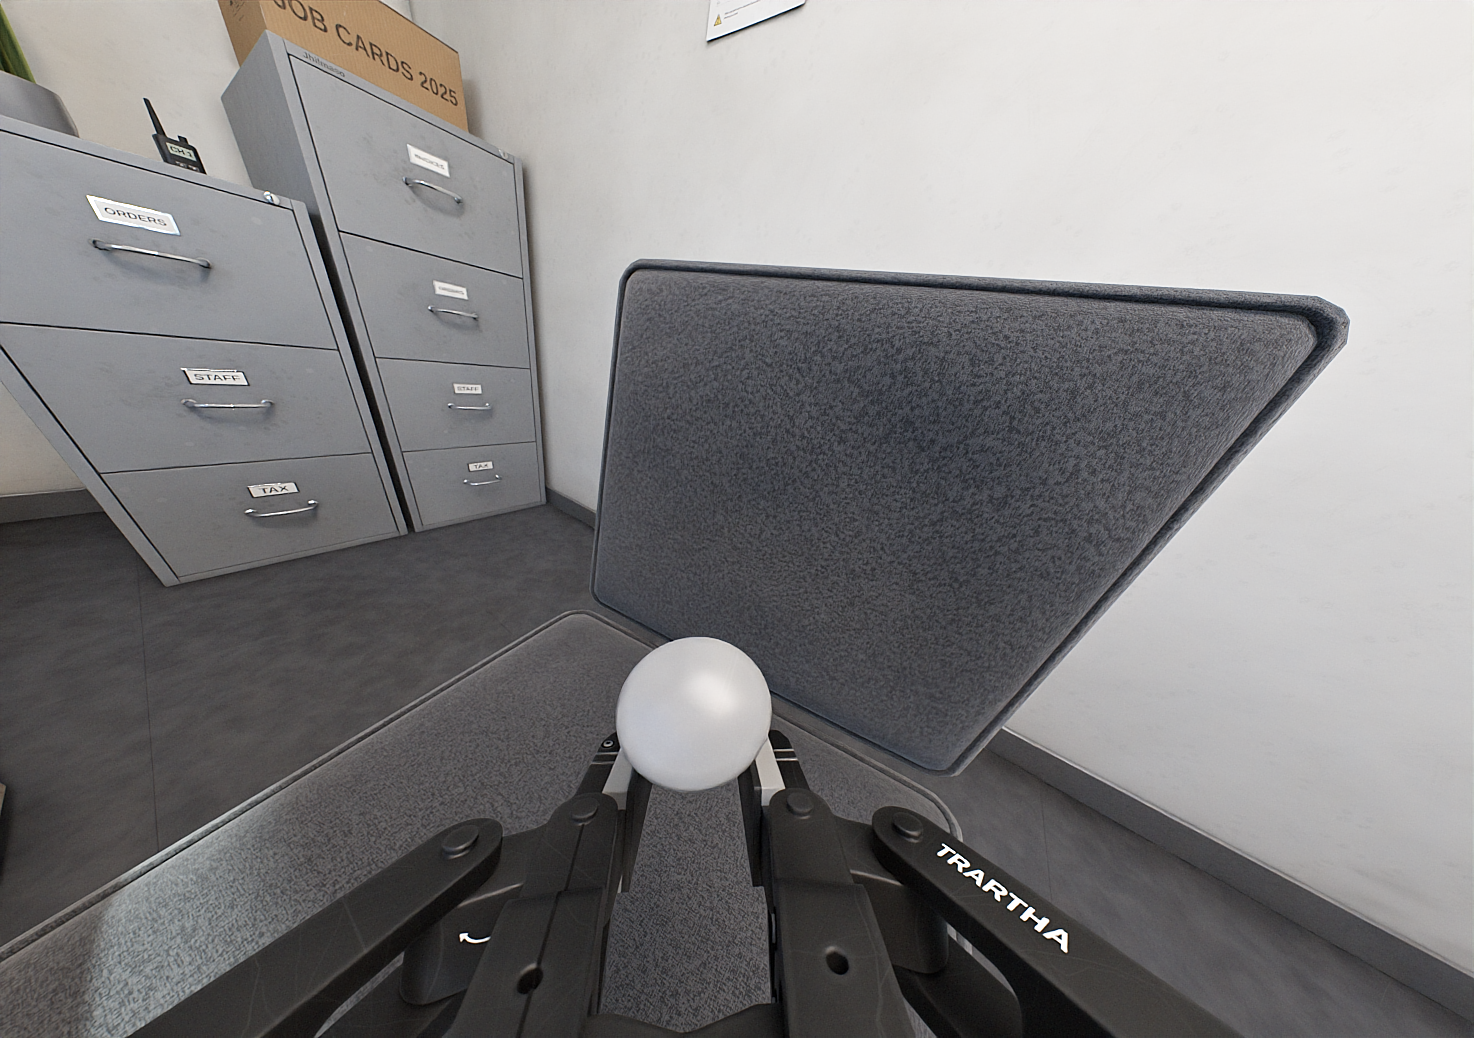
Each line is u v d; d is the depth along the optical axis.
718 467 0.304
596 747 0.298
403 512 1.268
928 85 0.542
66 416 0.693
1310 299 0.159
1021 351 0.197
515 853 0.063
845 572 0.282
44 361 0.655
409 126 0.855
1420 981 0.539
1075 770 0.721
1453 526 0.414
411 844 0.232
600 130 0.886
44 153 0.583
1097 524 0.206
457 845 0.058
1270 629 0.519
